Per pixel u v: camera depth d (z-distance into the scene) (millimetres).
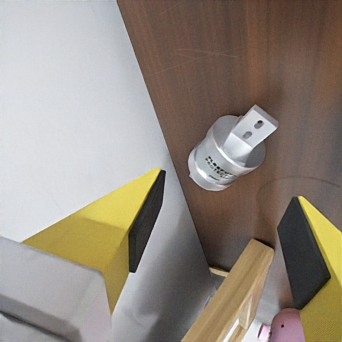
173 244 257
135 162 169
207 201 184
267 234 173
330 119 84
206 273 408
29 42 89
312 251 52
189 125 131
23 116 95
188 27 88
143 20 95
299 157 106
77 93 115
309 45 70
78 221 51
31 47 90
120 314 194
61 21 98
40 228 113
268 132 87
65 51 104
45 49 95
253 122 87
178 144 149
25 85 92
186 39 93
